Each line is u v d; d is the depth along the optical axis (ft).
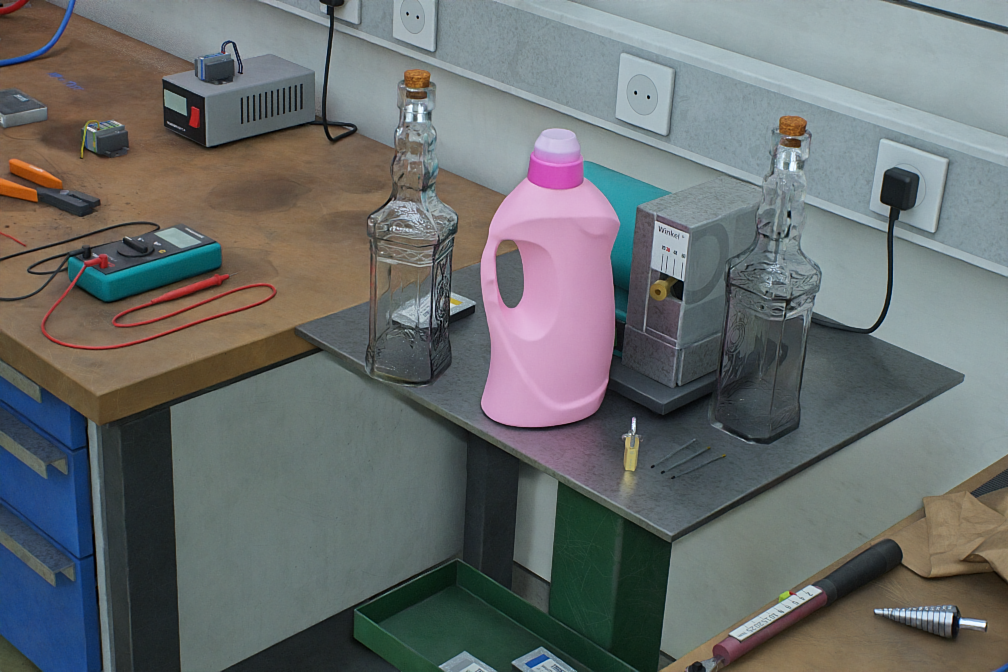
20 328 6.329
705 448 5.443
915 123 6.021
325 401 7.262
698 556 7.643
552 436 5.477
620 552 6.192
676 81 6.725
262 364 6.418
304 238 7.219
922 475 6.621
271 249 7.098
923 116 6.096
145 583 6.615
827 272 6.676
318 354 7.132
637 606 6.407
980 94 5.975
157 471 6.455
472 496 8.032
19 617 7.259
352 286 6.811
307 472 7.338
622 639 6.414
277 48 8.831
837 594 4.964
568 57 7.111
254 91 8.154
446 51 7.643
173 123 8.218
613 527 6.161
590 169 5.948
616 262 5.748
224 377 6.304
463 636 6.605
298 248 7.121
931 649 4.827
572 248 5.278
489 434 5.473
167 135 8.256
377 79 8.321
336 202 7.598
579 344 5.430
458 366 5.881
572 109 7.181
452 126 8.022
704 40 6.792
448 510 8.131
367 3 7.942
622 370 5.760
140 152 8.031
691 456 5.393
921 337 6.443
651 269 5.574
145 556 6.565
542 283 5.364
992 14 5.855
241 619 7.369
